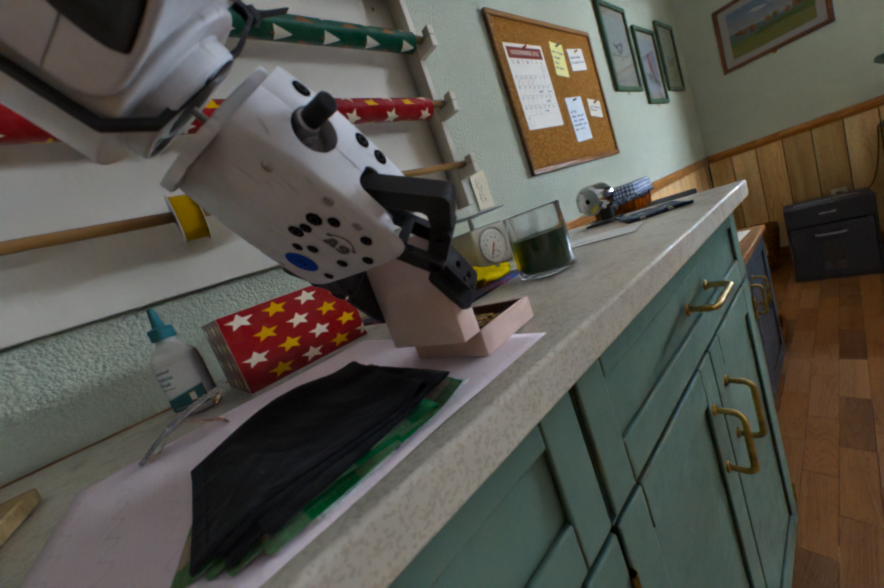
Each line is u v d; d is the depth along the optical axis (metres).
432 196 0.159
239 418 0.324
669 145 2.119
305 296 0.447
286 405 0.233
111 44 0.098
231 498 0.157
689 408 0.418
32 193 0.438
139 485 0.249
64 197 0.455
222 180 0.154
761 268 1.263
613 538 0.284
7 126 0.375
